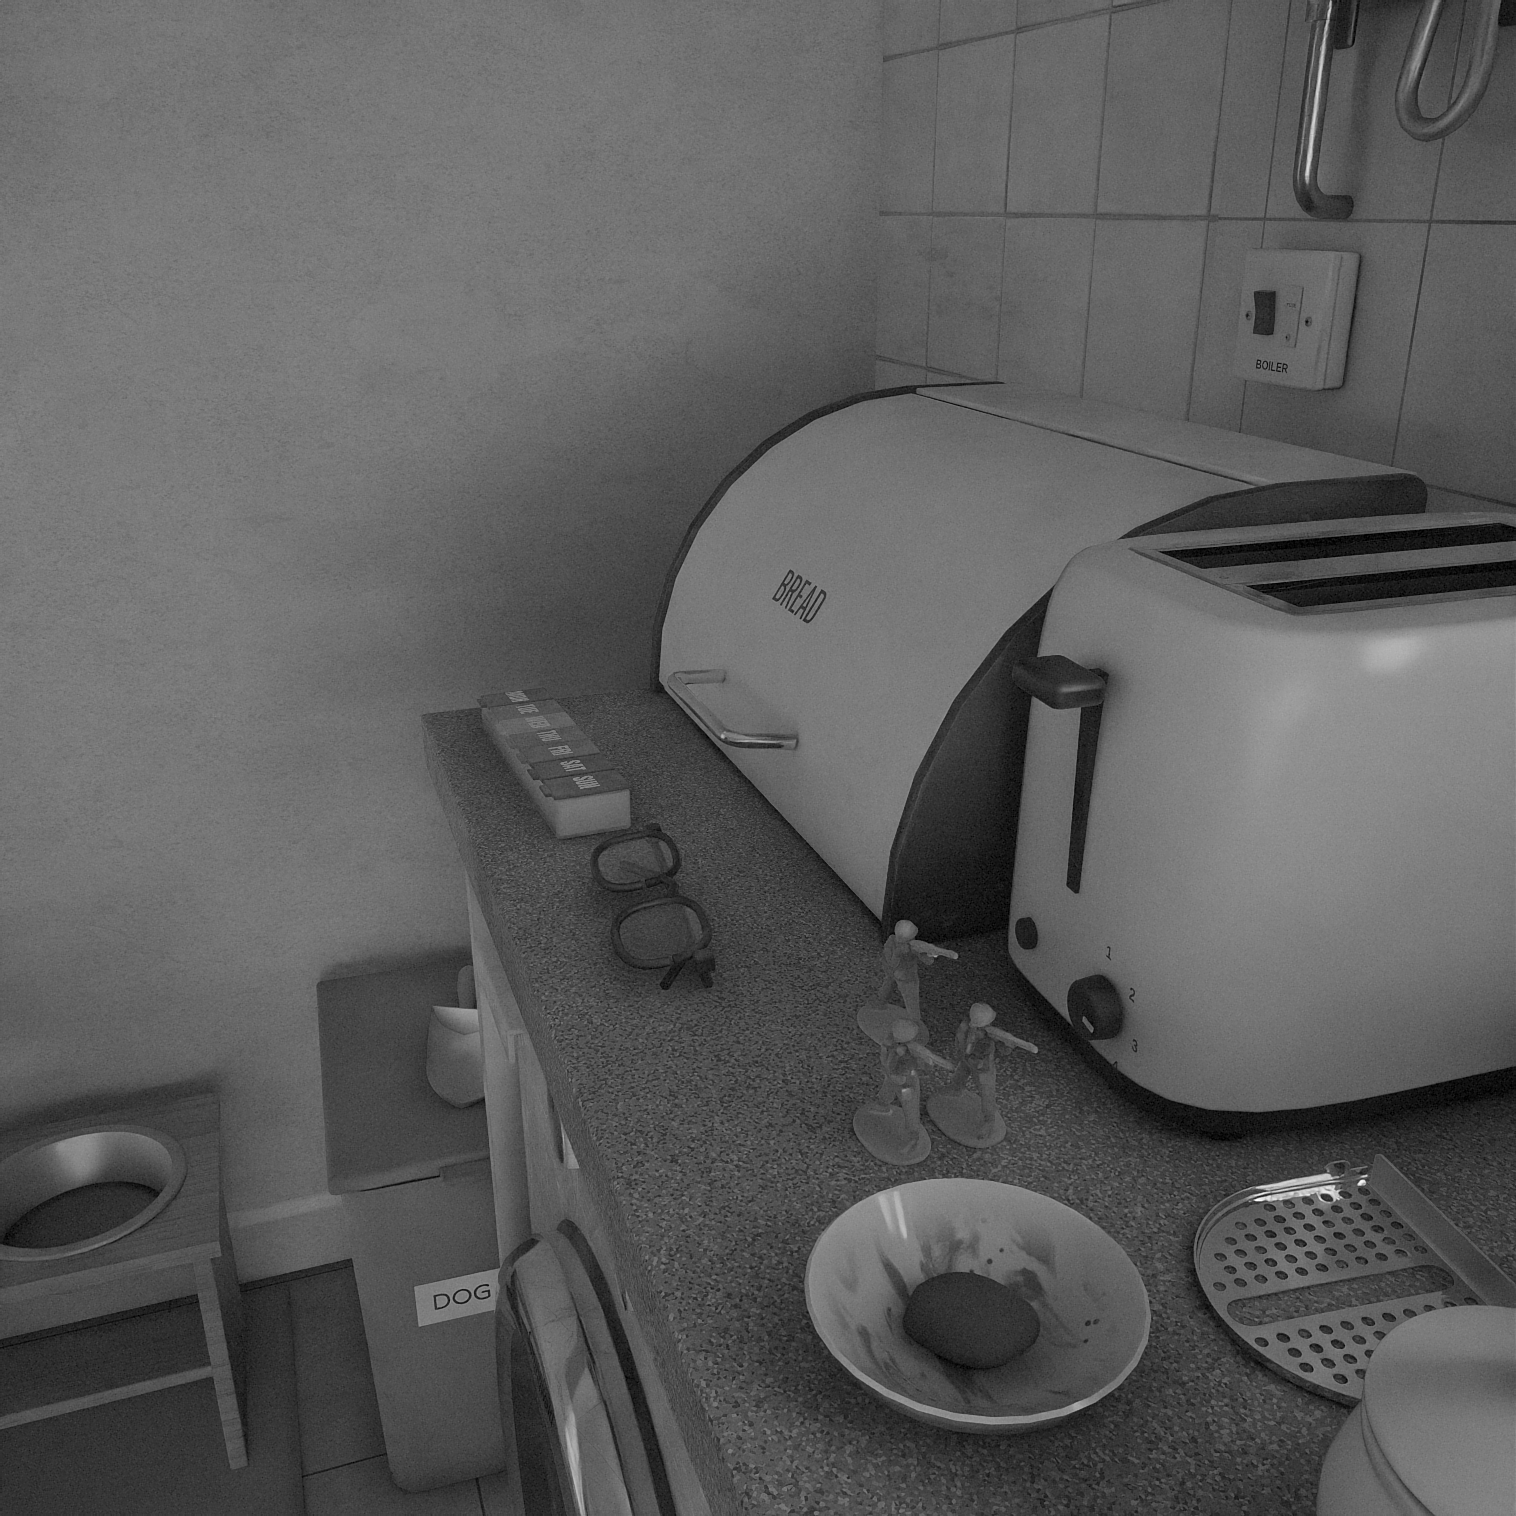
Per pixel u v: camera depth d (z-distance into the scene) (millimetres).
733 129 1478
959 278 1411
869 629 714
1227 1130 508
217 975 1603
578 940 657
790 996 610
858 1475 380
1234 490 648
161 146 1310
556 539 1564
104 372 1357
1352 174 899
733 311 1544
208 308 1369
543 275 1464
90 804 1491
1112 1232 469
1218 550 563
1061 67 1199
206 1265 1380
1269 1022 490
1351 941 484
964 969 631
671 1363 437
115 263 1329
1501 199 798
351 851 1606
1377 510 653
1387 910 483
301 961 1631
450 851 1648
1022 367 1319
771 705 786
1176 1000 498
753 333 1560
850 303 1586
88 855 1508
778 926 669
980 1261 447
